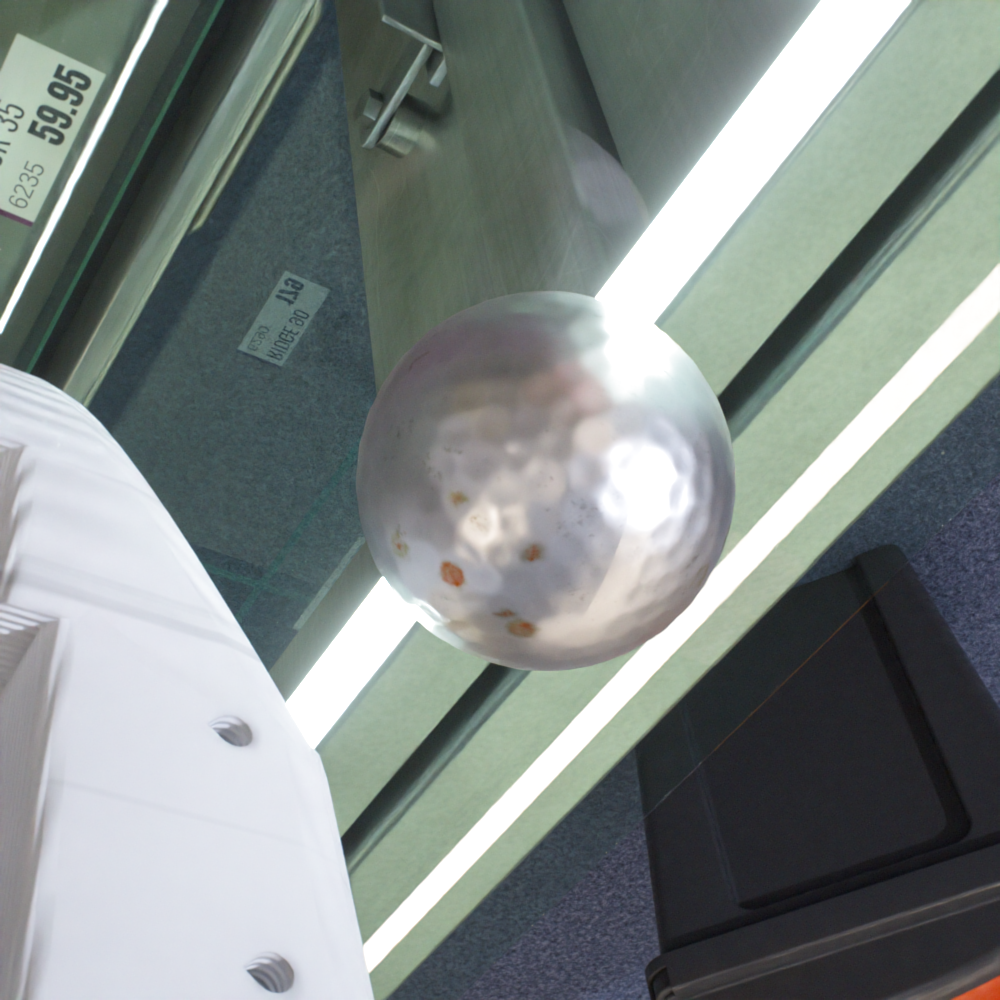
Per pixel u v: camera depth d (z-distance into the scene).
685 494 0.156
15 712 0.054
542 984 2.186
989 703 1.469
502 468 0.151
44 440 0.063
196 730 0.054
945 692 1.494
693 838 1.484
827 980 1.339
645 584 0.157
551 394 0.153
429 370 0.159
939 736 1.461
